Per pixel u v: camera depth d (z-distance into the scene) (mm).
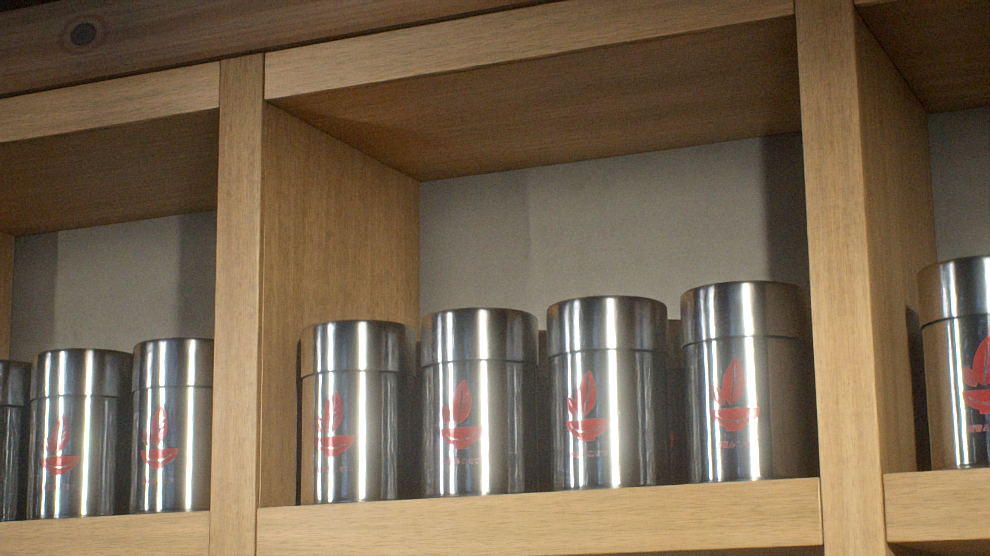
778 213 1097
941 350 846
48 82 1084
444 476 935
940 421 843
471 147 1125
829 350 853
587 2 947
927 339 859
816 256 865
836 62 881
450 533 917
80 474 1038
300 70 1015
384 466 965
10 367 1091
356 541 939
